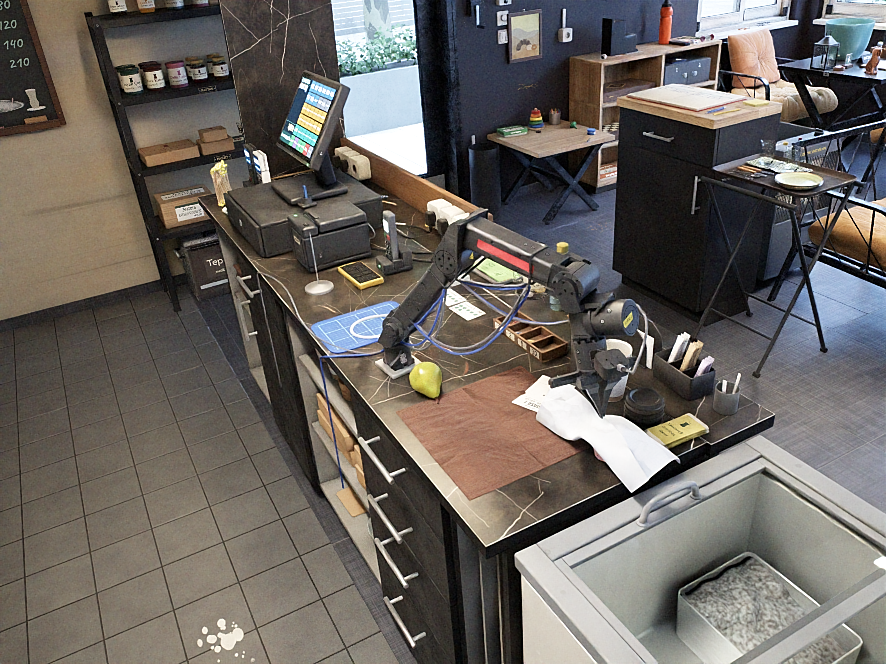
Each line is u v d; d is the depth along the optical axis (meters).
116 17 3.445
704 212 3.205
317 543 2.464
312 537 2.490
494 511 1.239
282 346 2.308
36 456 3.003
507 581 1.242
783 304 3.644
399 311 1.543
